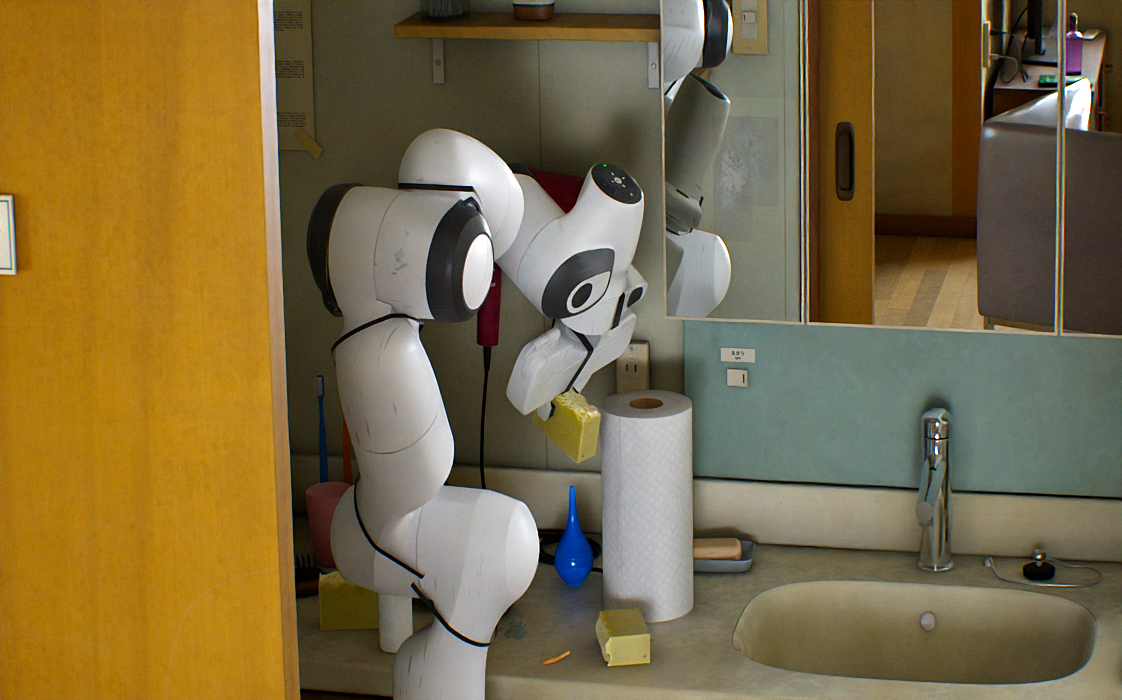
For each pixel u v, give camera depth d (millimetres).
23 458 1981
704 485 3801
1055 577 3627
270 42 1893
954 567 3680
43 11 1909
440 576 3054
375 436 2922
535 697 3367
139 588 1976
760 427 3770
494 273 3766
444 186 2934
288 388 3959
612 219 3266
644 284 3422
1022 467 3682
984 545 3710
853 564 3708
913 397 3704
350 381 2893
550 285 3235
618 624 3427
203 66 1884
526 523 3056
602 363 3485
